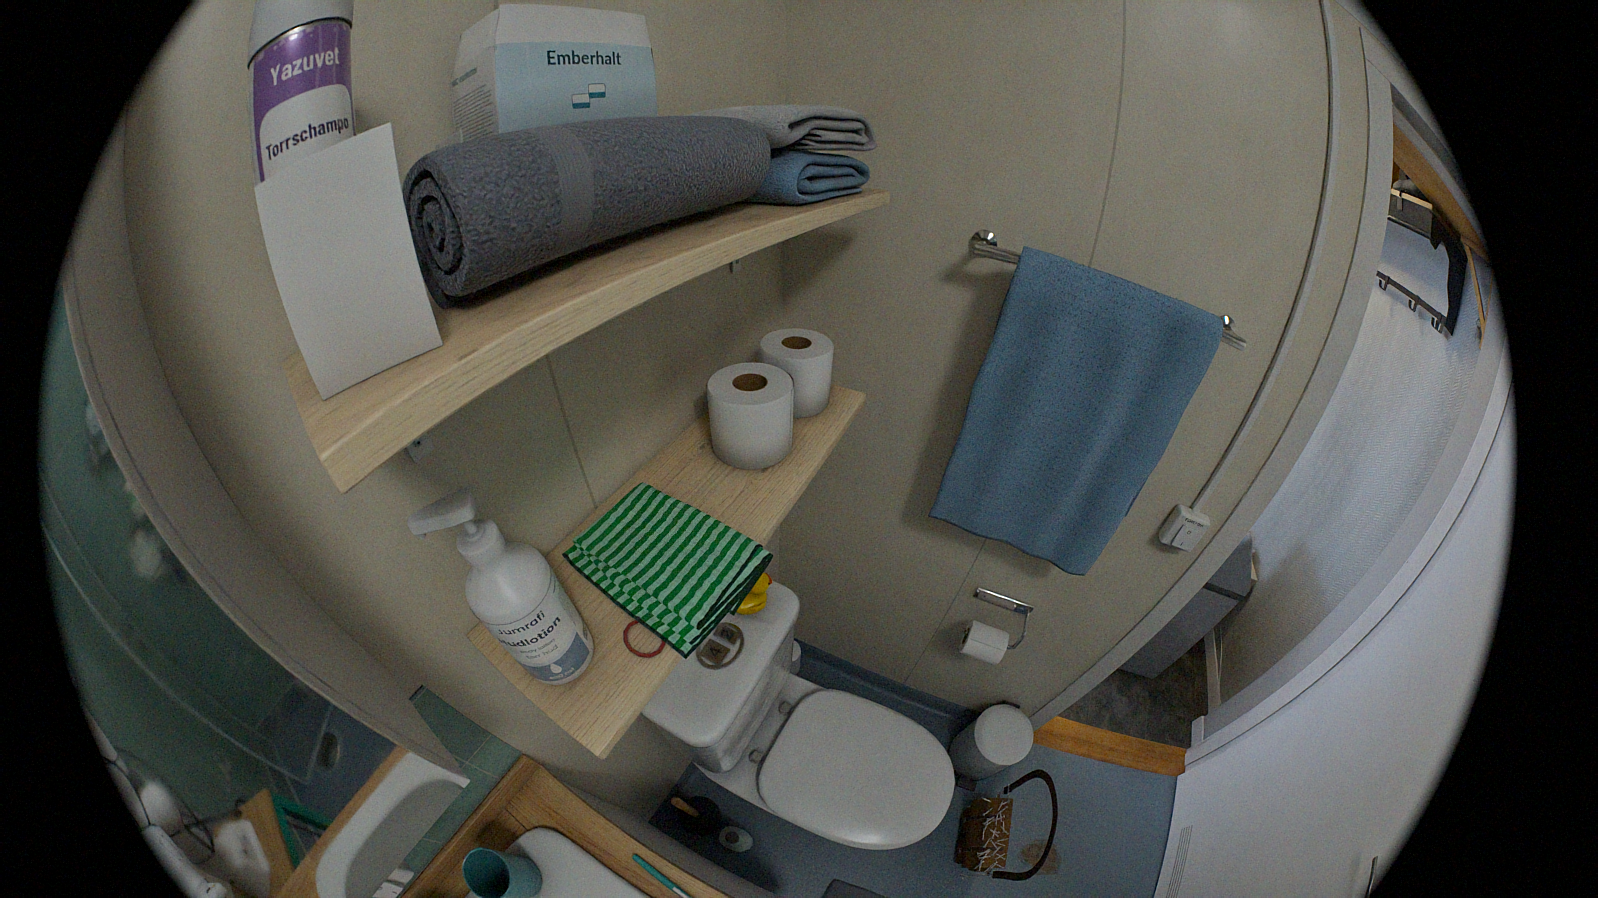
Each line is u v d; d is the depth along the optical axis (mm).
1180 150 334
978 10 359
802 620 1427
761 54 471
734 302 655
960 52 413
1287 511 1057
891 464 890
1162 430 491
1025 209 509
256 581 126
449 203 131
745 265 646
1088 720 1257
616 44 223
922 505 909
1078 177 442
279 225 76
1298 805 312
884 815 777
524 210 155
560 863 383
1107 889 722
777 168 339
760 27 441
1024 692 1103
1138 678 1345
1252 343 402
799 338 656
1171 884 585
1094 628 847
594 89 231
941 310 663
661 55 345
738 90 470
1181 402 456
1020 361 561
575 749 604
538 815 443
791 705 1015
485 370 147
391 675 278
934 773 847
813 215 347
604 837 436
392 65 146
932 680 1283
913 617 1139
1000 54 390
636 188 206
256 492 164
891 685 1417
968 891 857
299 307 96
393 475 275
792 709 1037
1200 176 337
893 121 522
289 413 181
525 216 157
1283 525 1066
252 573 126
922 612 1109
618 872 398
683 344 580
